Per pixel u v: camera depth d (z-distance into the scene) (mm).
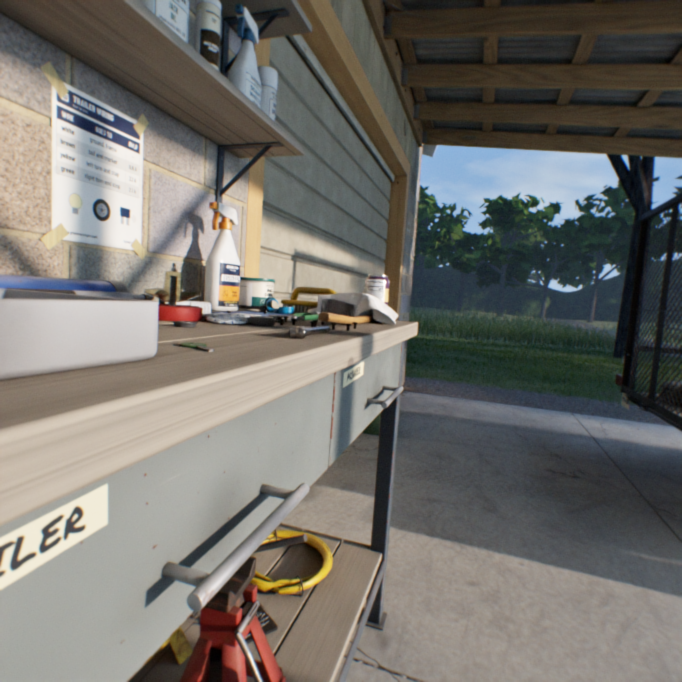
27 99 719
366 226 3381
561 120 3433
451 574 1508
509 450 2858
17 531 199
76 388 231
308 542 1222
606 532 1868
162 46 733
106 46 745
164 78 847
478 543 1716
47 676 221
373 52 2602
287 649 878
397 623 1264
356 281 3230
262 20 1182
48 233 774
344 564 1168
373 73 2640
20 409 189
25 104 717
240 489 394
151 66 803
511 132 4175
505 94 3451
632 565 1634
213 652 655
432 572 1512
